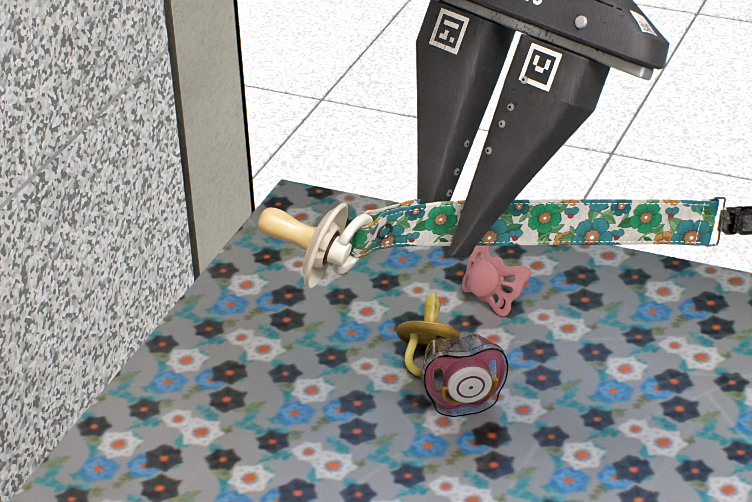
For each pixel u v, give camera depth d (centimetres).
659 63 85.1
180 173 197.8
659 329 129.6
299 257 138.3
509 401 123.8
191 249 205.6
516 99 88.0
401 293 134.2
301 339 130.2
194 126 198.7
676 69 325.1
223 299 134.4
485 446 120.2
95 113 178.9
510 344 128.9
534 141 87.5
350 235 87.0
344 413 123.4
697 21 339.1
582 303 132.4
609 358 127.2
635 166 300.0
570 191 294.7
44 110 170.3
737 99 316.0
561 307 132.1
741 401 123.0
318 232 86.1
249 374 127.2
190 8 192.6
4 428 174.9
